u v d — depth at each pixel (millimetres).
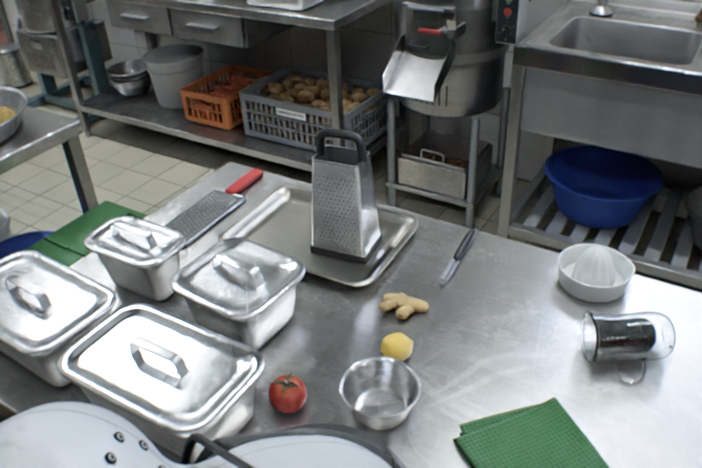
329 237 1206
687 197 2373
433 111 2570
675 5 2395
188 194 1442
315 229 1210
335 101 2680
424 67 2442
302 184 1457
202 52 3467
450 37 2321
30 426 250
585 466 816
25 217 3053
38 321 957
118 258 1076
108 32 4180
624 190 2657
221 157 3469
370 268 1189
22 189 3279
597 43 2439
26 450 239
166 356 849
